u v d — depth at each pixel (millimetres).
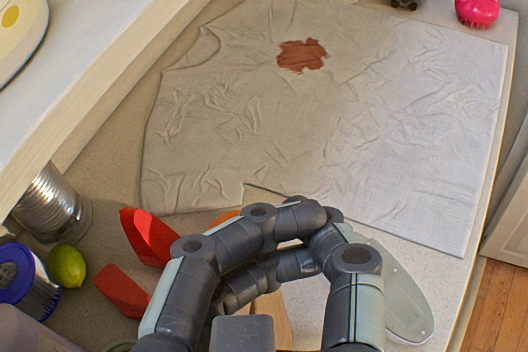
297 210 193
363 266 169
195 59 907
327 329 148
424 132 720
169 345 130
